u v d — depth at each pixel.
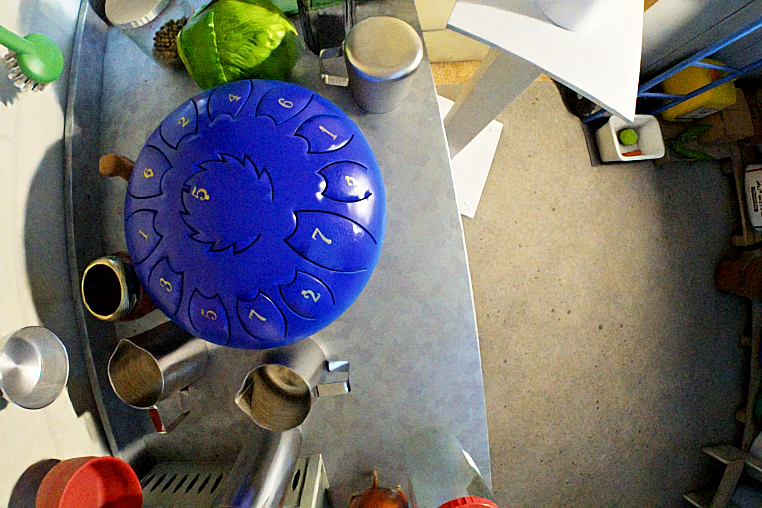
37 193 0.302
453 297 0.438
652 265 1.388
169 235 0.263
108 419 0.339
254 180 0.266
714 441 1.398
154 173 0.270
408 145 0.441
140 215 0.272
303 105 0.301
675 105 1.203
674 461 1.369
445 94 1.340
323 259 0.288
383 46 0.329
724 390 1.412
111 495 0.257
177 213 0.261
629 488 1.341
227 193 0.262
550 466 1.312
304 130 0.288
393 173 0.438
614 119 1.253
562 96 1.383
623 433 1.346
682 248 1.408
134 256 0.285
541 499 1.302
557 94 1.381
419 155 0.442
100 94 0.411
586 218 1.366
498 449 1.297
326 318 0.318
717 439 1.401
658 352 1.375
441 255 0.439
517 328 1.322
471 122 0.910
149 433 0.398
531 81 0.623
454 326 0.436
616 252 1.372
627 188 1.391
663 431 1.366
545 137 1.366
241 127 0.274
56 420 0.269
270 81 0.316
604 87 0.430
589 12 0.390
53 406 0.271
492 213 1.333
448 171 0.444
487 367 1.307
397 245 0.435
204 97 0.294
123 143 0.413
